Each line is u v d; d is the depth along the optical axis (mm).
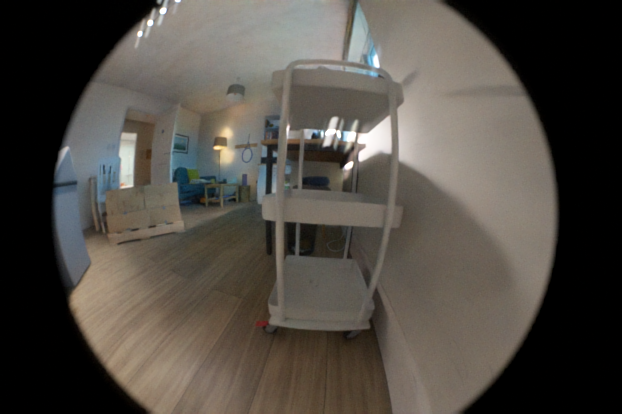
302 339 396
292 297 500
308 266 721
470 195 154
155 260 654
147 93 1142
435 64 137
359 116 405
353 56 1049
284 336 403
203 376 182
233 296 565
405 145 387
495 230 95
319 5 446
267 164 855
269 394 187
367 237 767
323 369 281
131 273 443
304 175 1588
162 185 977
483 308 80
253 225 1595
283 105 262
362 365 279
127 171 2917
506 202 74
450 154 198
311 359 318
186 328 328
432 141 251
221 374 213
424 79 204
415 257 321
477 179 134
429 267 256
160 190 969
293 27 809
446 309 164
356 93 275
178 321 341
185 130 2652
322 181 1205
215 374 205
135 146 2070
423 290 256
